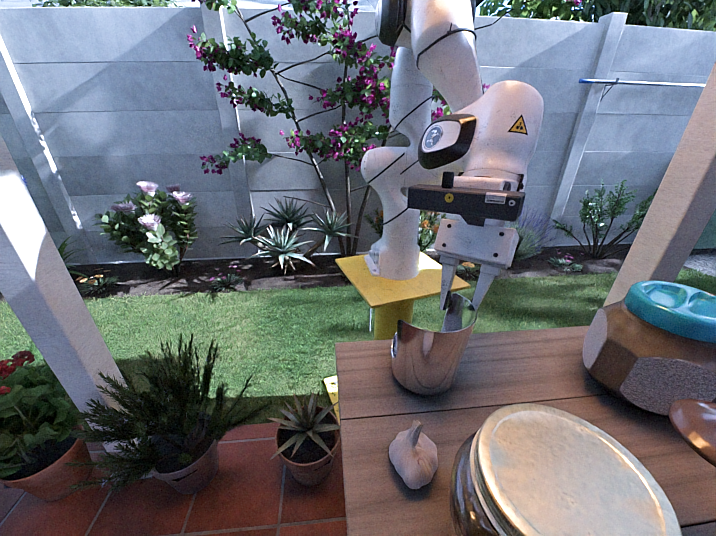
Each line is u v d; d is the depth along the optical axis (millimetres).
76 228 2467
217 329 1781
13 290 670
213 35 1960
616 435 375
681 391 351
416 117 730
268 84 2162
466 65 507
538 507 167
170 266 2088
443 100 1978
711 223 2576
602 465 188
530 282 2267
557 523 160
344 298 2058
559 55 2246
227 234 2668
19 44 1903
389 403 424
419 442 325
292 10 1972
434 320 1862
